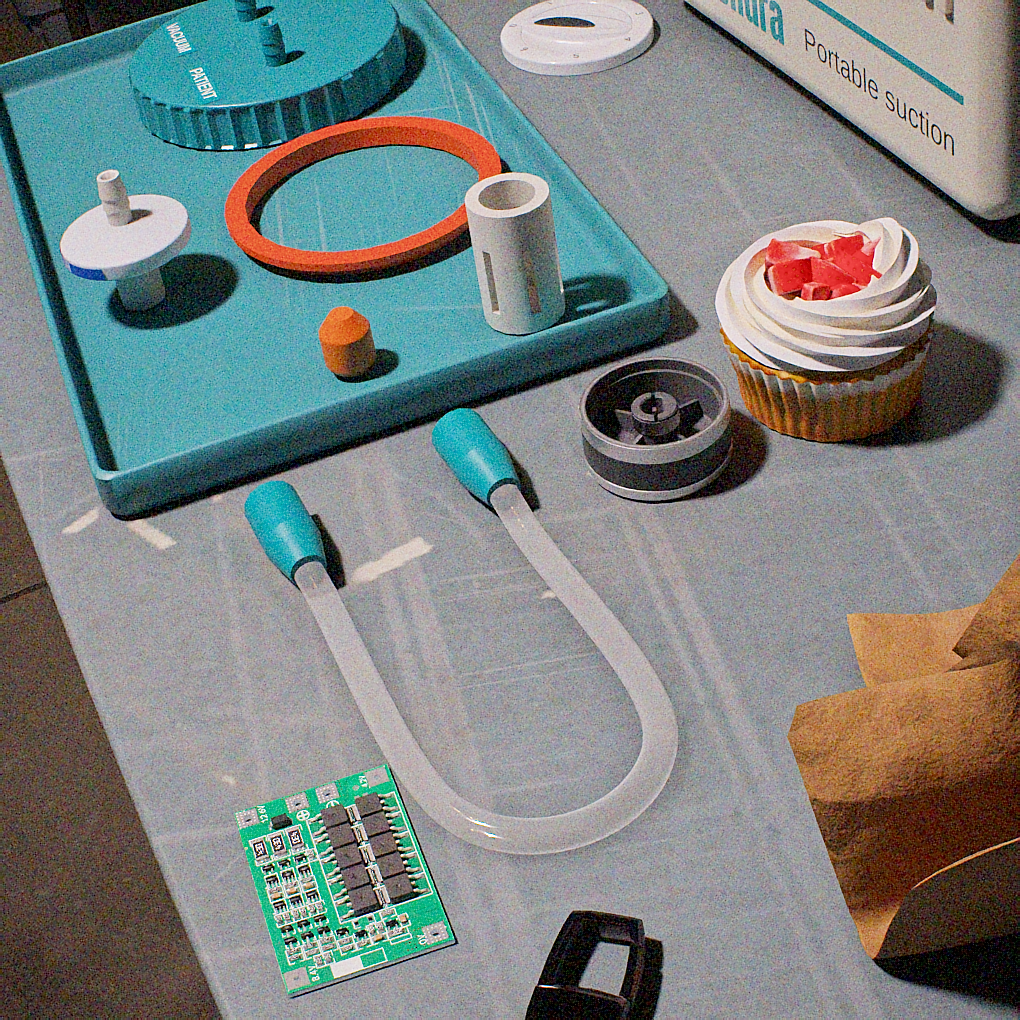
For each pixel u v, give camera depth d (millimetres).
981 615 418
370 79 732
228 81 727
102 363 625
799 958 414
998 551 505
